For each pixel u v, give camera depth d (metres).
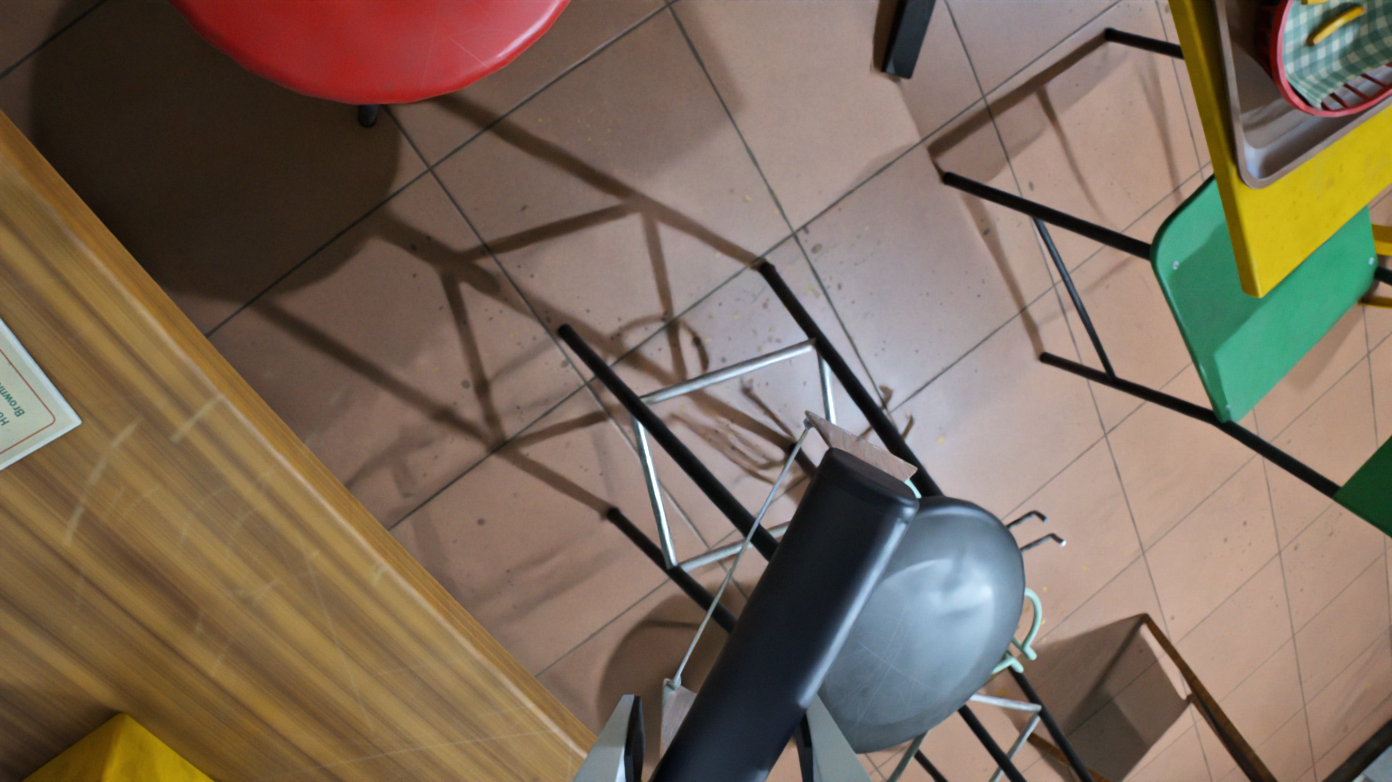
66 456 0.322
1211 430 2.025
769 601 0.217
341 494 0.388
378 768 0.423
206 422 0.337
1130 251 1.199
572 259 1.356
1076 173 1.620
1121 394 1.870
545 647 1.595
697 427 1.537
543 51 1.231
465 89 1.214
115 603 0.349
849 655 0.896
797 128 1.402
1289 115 0.747
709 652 1.729
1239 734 1.864
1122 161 1.647
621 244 1.374
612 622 1.624
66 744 0.363
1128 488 1.989
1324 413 2.174
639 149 1.329
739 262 1.452
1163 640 2.114
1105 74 1.564
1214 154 0.755
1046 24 1.485
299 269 1.223
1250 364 1.300
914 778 2.105
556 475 1.478
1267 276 0.815
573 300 1.380
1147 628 2.222
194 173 1.130
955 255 1.591
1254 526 2.236
